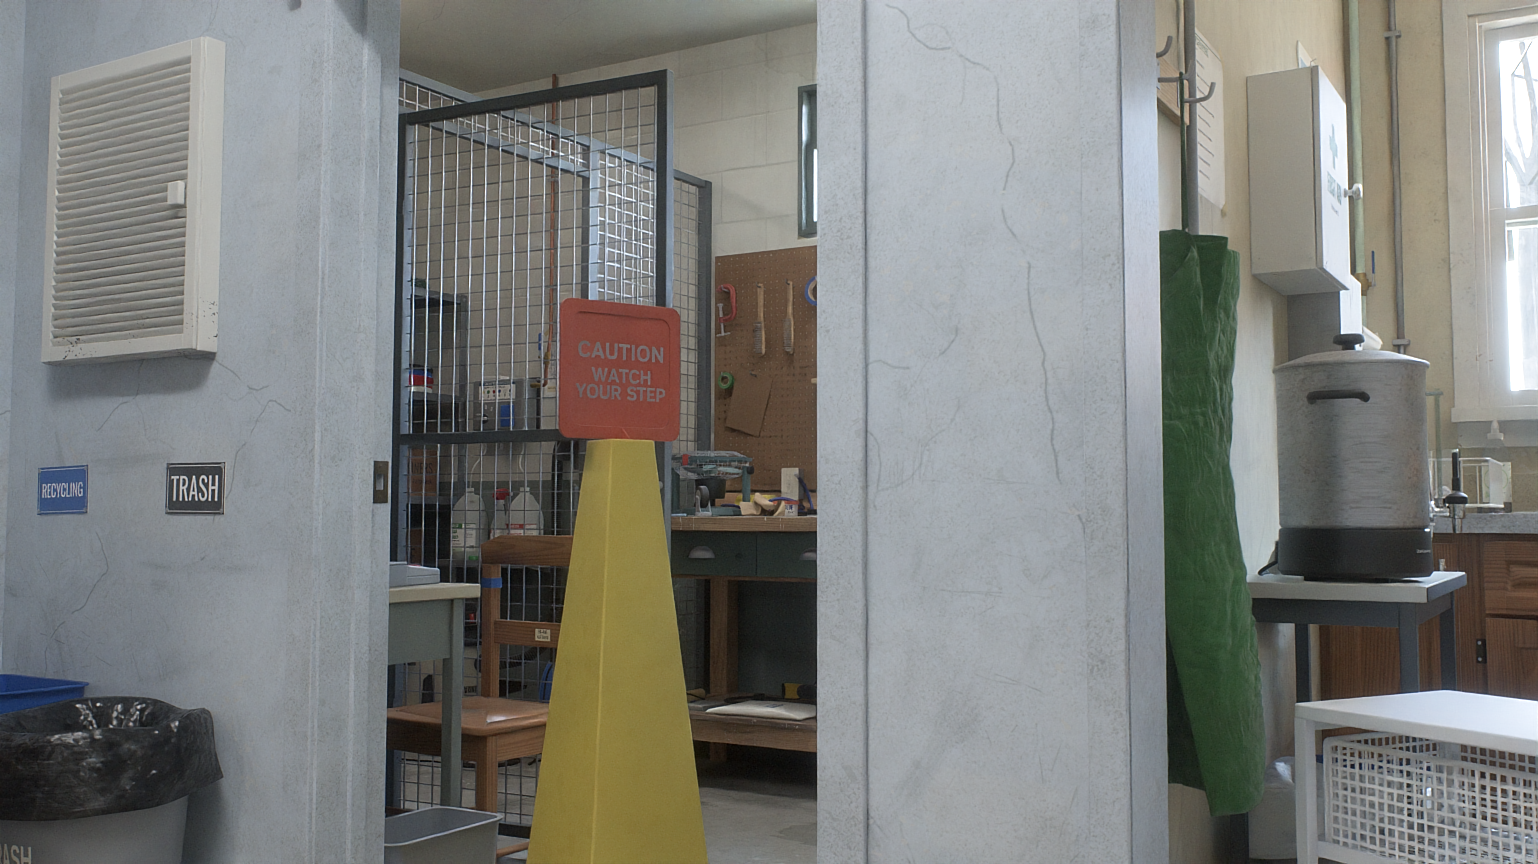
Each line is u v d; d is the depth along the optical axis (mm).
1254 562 2582
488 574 3543
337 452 2294
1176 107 2141
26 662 2667
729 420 5281
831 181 1793
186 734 2207
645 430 2606
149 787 2154
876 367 1759
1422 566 2197
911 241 1743
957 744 1674
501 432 3762
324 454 2271
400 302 3949
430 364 6163
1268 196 2621
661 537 2545
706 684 5289
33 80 2766
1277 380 2330
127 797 2128
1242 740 1891
